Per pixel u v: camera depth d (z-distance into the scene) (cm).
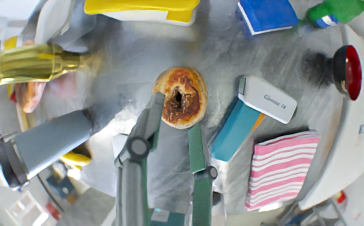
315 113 17.9
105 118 25.6
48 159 13.1
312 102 17.5
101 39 20.8
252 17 13.8
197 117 19.0
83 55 22.4
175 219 66.8
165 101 18.8
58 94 27.1
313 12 10.3
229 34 17.6
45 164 12.4
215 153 19.9
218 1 16.1
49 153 13.4
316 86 16.5
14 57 5.7
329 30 11.4
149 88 22.2
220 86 20.3
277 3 11.5
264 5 12.3
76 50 22.3
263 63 17.9
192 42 19.0
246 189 25.3
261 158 20.1
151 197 30.7
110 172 30.7
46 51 12.4
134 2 10.4
